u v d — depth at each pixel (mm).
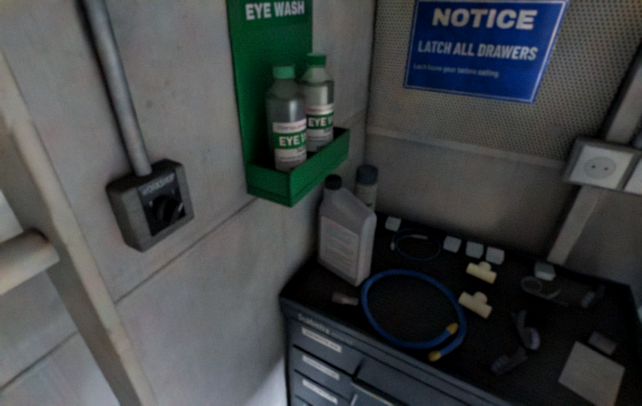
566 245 866
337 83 805
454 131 917
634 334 727
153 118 400
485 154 901
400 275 886
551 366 672
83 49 317
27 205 162
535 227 953
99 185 364
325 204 807
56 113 311
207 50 443
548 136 813
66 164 330
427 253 957
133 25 351
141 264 441
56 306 358
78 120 329
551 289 841
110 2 326
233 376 736
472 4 737
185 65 420
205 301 580
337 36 744
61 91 310
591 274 860
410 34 825
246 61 504
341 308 795
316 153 594
